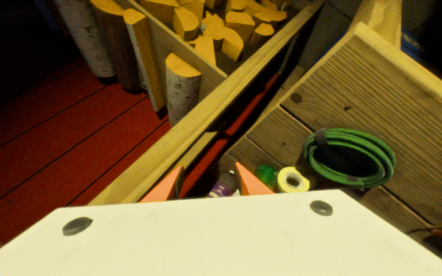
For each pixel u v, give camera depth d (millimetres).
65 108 626
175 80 425
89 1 455
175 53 432
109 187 228
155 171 253
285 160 332
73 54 728
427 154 180
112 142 623
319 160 268
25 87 617
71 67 701
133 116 689
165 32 402
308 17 650
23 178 507
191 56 405
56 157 554
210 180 670
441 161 177
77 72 699
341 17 787
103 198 221
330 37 861
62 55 712
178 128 294
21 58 657
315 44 919
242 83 388
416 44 641
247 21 512
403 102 163
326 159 268
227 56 504
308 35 910
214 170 620
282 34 537
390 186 233
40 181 516
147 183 243
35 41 703
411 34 680
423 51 629
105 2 424
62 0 425
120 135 642
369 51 152
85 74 706
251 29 526
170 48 430
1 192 481
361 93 178
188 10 488
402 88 156
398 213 256
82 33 504
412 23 678
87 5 454
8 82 607
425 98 152
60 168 544
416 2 639
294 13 767
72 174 547
